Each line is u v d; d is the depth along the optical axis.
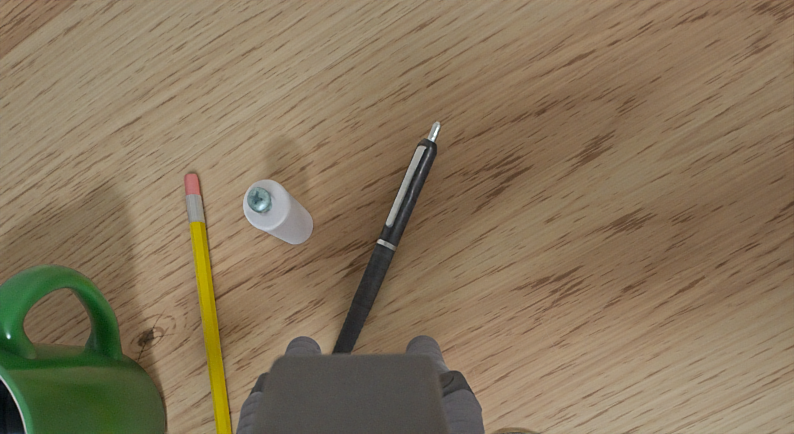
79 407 0.239
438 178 0.270
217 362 0.292
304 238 0.278
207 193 0.288
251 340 0.294
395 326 0.282
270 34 0.274
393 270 0.279
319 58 0.272
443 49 0.263
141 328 0.303
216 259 0.292
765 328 0.256
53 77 0.293
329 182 0.278
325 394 0.096
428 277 0.276
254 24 0.274
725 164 0.250
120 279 0.301
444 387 0.180
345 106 0.272
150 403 0.291
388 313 0.282
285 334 0.291
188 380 0.302
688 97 0.249
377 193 0.275
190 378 0.302
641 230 0.259
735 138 0.249
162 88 0.285
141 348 0.304
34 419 0.214
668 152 0.253
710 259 0.256
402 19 0.264
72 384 0.241
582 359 0.270
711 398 0.263
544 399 0.275
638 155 0.255
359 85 0.270
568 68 0.255
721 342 0.260
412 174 0.260
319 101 0.274
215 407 0.294
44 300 0.310
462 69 0.262
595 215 0.261
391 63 0.267
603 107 0.255
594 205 0.261
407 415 0.090
